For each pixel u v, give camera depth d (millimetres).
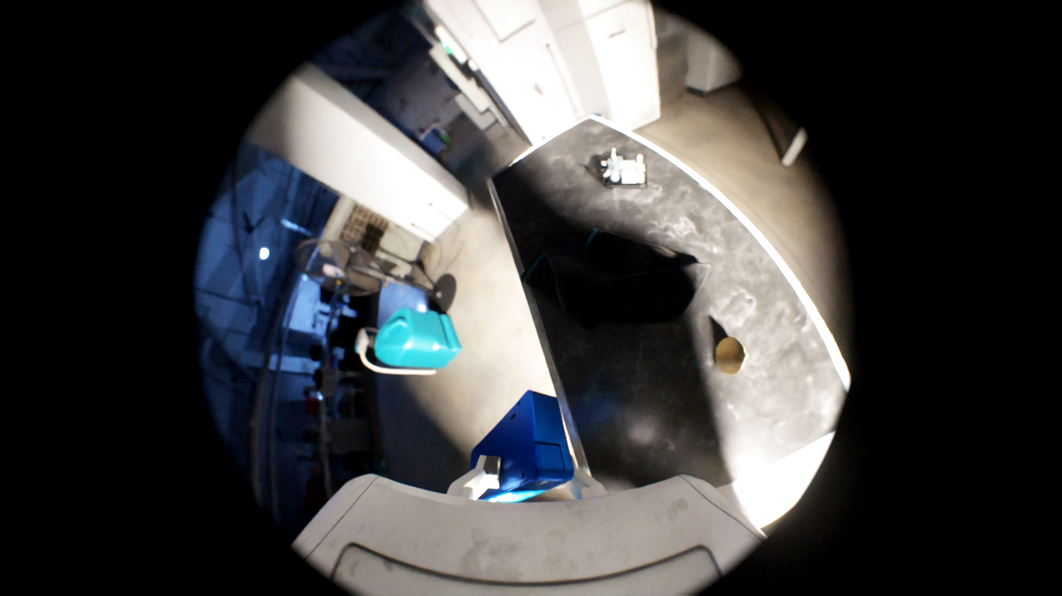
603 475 195
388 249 2110
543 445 92
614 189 297
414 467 1684
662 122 1122
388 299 3075
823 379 73
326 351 2643
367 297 4014
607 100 1016
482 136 3156
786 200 521
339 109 707
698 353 180
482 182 2344
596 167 330
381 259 2068
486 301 1650
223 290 1851
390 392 2299
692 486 53
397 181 1504
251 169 1415
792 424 86
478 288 1748
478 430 1360
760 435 106
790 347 109
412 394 1959
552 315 304
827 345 77
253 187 1721
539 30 702
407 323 1336
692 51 590
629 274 246
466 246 2046
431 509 55
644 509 51
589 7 384
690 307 198
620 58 674
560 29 642
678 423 170
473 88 1915
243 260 2424
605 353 247
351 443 2103
